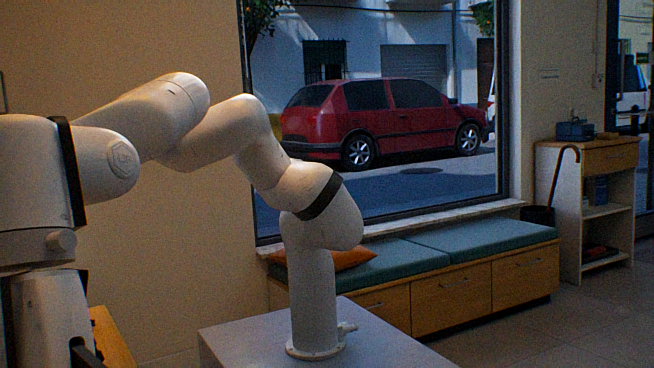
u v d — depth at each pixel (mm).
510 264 2890
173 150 888
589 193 3642
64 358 442
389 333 1208
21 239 457
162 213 2434
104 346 777
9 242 454
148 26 2319
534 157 3565
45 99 2162
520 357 2540
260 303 2718
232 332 1259
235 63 2521
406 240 2996
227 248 2602
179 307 2519
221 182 2551
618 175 3629
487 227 3149
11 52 2089
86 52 2215
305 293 1097
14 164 467
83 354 448
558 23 3536
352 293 2402
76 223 496
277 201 1008
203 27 2432
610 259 3538
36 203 469
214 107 883
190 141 880
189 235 2505
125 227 2364
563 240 3437
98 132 548
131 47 2295
